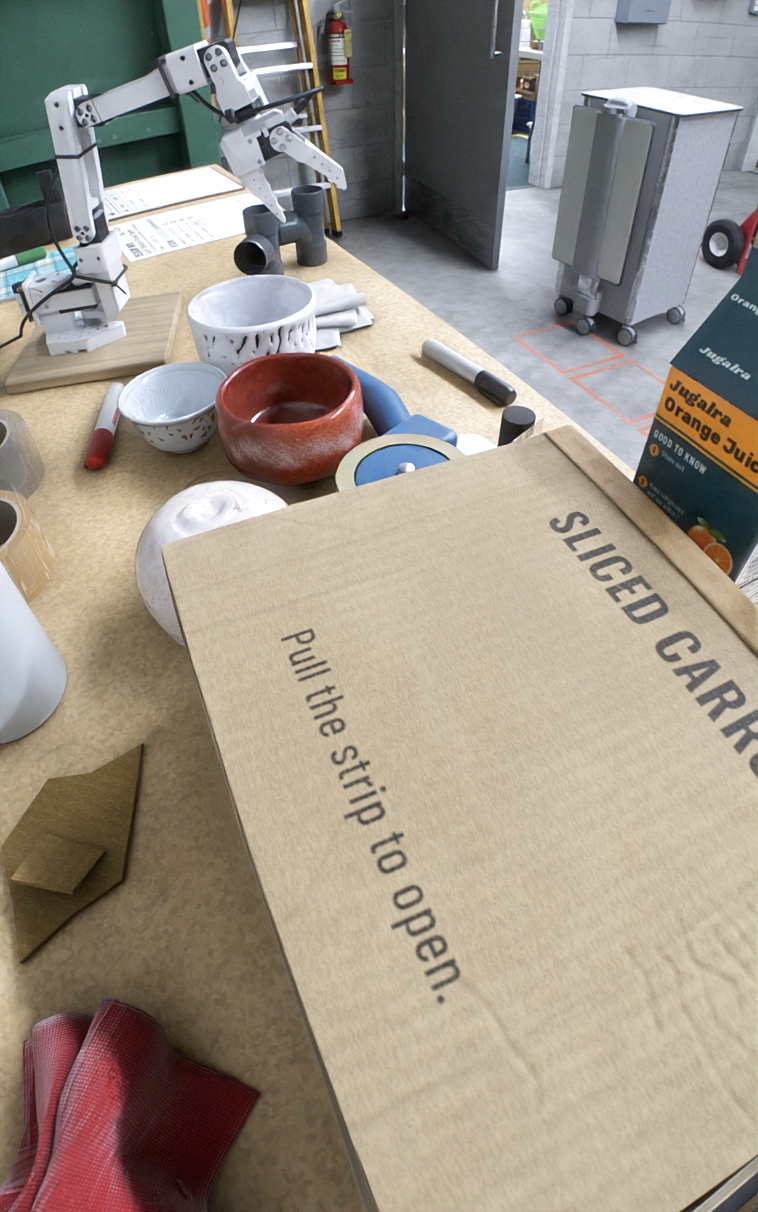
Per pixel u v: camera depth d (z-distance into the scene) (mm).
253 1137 246
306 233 801
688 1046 166
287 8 2614
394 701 250
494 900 199
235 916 312
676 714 240
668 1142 150
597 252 2213
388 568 295
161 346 675
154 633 433
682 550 295
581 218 2186
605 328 2560
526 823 215
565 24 3173
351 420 487
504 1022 175
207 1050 270
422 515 318
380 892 202
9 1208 197
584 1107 158
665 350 2439
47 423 612
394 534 310
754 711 239
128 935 305
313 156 557
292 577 294
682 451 329
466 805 221
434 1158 152
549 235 3310
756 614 268
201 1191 226
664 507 357
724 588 279
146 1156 222
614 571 290
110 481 545
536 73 5154
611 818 215
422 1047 171
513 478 335
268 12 2594
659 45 3492
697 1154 148
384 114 3176
